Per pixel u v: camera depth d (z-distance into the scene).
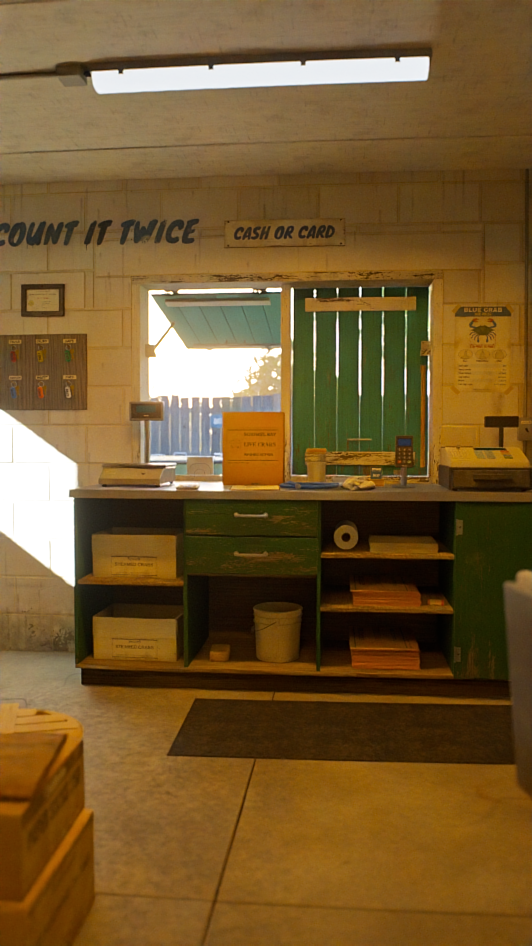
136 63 2.720
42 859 1.585
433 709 3.252
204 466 4.344
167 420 10.512
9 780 1.552
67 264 4.051
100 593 3.862
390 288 4.067
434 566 3.925
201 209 3.973
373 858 2.088
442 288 3.879
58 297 4.053
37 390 4.073
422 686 3.451
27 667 3.856
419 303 4.057
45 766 1.629
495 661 3.347
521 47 2.617
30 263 4.069
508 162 3.728
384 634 3.715
